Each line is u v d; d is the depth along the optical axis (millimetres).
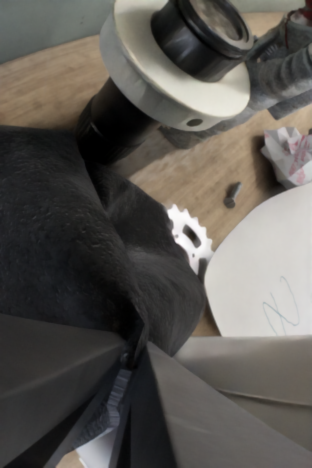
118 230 154
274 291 221
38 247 66
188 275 136
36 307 65
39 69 151
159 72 71
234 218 211
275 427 54
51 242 65
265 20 337
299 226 257
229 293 193
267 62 117
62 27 147
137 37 70
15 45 134
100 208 76
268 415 60
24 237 68
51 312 65
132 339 54
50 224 68
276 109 140
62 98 155
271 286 220
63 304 65
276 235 234
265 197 237
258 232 222
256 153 243
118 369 60
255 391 72
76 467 120
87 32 170
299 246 252
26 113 143
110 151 126
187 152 198
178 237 175
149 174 178
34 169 77
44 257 65
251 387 75
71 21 146
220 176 211
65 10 132
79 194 75
